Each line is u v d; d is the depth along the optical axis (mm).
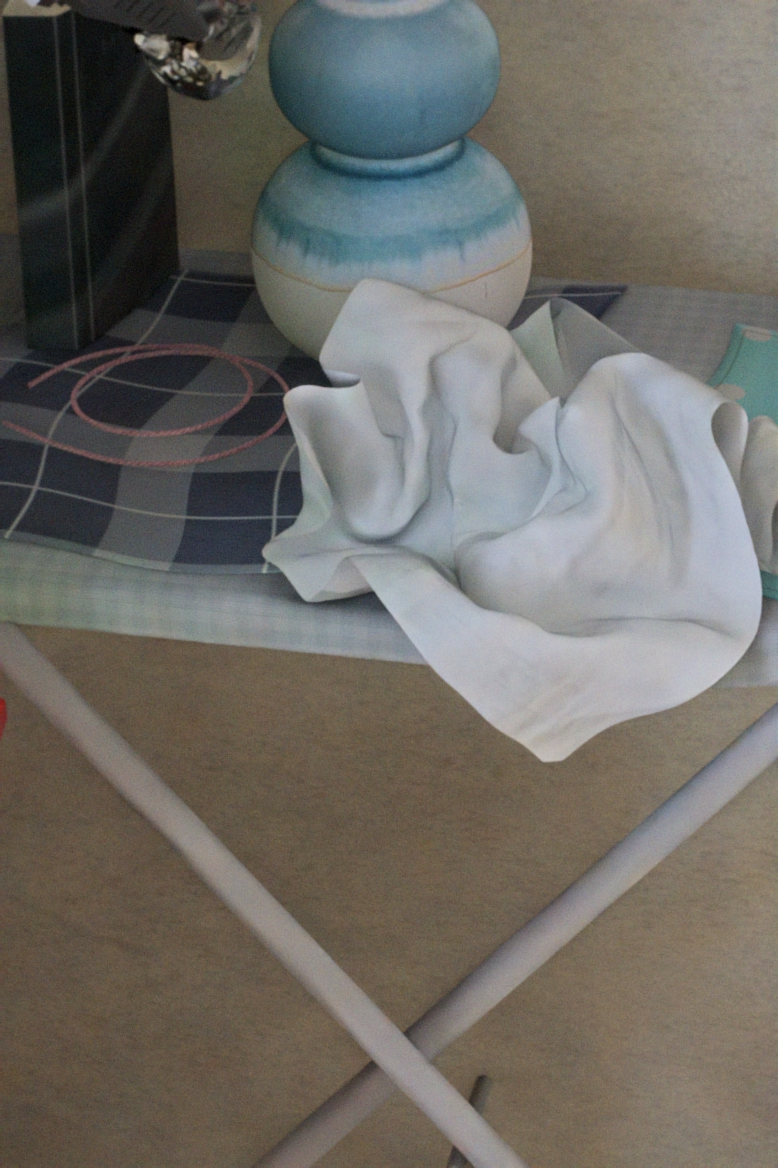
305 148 1628
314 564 1476
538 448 1476
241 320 1713
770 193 1757
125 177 1683
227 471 1573
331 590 1450
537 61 1744
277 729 1993
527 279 1646
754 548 1478
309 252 1593
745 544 1444
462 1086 2105
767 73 1723
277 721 1990
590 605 1451
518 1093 2099
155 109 1705
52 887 2087
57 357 1676
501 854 2008
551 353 1589
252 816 2029
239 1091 2143
